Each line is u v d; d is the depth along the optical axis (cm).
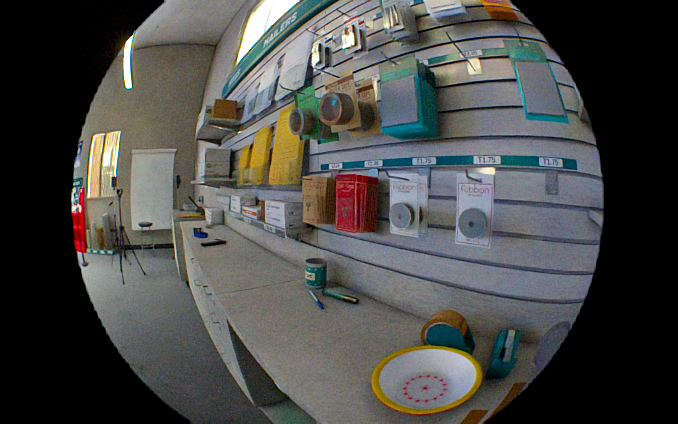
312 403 30.3
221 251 127.7
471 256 52.8
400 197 57.9
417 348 41.9
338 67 88.3
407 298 67.6
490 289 47.8
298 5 120.0
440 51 54.5
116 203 300.3
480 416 16.3
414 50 61.4
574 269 27.6
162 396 50.7
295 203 99.9
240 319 59.4
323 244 98.2
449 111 56.6
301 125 76.2
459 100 53.1
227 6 263.5
